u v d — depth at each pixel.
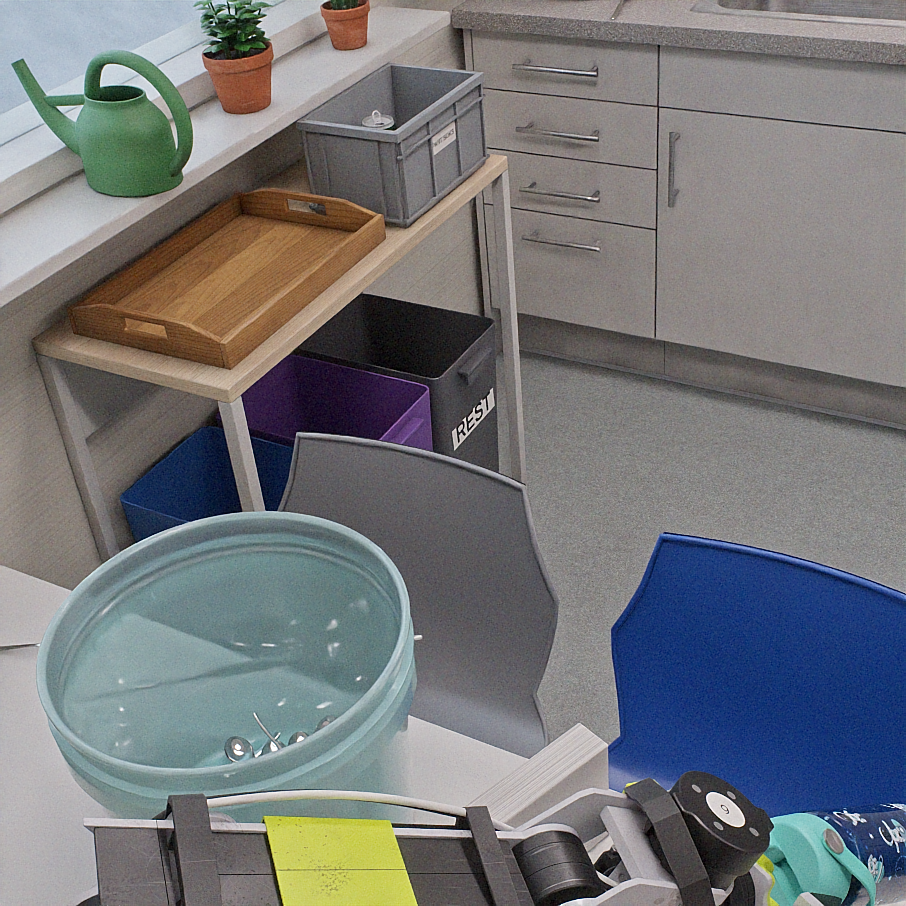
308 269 2.010
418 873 0.684
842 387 2.905
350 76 2.207
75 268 1.972
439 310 2.570
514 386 2.611
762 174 2.646
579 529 2.693
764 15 2.517
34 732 1.349
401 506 1.643
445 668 1.708
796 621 1.394
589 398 3.101
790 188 2.632
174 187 1.841
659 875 0.716
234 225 2.172
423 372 2.682
